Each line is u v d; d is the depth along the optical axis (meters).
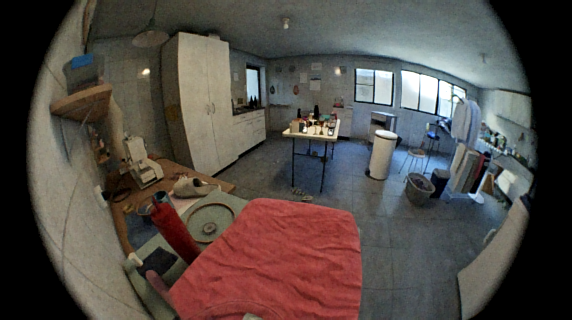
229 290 0.143
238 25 1.552
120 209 0.403
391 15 0.895
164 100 1.530
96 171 0.389
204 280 0.147
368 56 2.799
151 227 0.375
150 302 0.105
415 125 2.871
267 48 2.811
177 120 1.515
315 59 3.398
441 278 0.367
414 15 0.678
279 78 3.999
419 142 2.947
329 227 0.250
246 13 1.250
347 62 3.103
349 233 0.225
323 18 1.398
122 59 0.799
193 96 1.515
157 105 1.492
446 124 2.140
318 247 0.216
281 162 2.590
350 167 2.309
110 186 0.547
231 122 2.254
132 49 0.869
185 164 1.785
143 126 1.350
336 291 0.135
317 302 0.123
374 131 2.708
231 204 0.462
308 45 2.621
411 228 0.989
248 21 1.474
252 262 0.196
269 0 1.014
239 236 0.238
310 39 2.258
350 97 3.431
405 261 0.702
